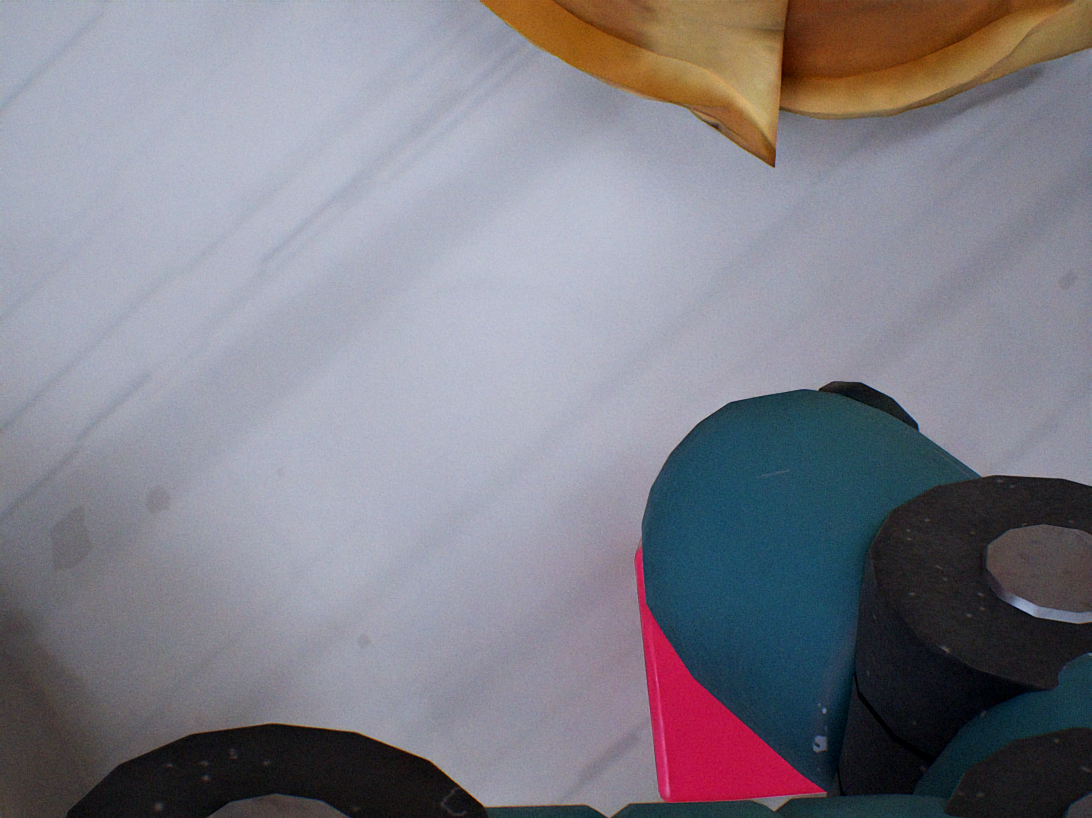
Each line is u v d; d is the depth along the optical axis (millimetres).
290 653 237
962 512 132
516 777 237
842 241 227
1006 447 228
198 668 238
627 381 230
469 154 229
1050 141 223
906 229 226
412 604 235
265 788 93
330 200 230
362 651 236
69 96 231
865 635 128
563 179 228
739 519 137
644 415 231
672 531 141
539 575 234
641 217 228
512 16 199
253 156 230
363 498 234
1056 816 96
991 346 227
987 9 191
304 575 236
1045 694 119
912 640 122
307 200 231
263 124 230
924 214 225
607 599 233
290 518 235
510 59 227
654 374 230
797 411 141
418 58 228
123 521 237
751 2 174
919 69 197
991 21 195
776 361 229
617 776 236
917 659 123
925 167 225
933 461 138
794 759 137
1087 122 223
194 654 238
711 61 193
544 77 227
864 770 129
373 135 229
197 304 233
